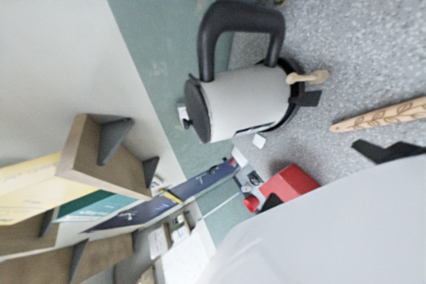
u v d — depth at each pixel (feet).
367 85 0.412
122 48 0.636
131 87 0.812
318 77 0.486
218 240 5.821
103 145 0.776
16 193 0.514
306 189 0.676
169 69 0.855
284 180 0.709
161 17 0.622
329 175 0.648
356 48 0.402
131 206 2.527
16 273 1.540
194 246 5.537
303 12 0.492
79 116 0.746
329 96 0.527
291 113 0.663
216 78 0.465
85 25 0.506
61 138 0.808
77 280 2.254
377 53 0.365
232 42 0.942
